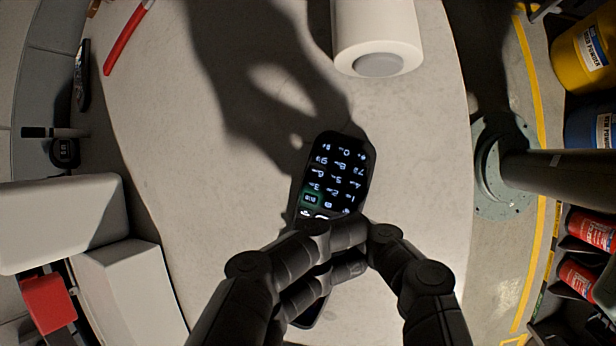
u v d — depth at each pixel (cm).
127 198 22.7
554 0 43.3
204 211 18.3
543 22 64.0
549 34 63.9
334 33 10.3
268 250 7.5
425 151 12.9
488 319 84.9
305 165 15.2
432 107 12.6
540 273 74.8
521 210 75.7
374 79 13.5
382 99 13.4
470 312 88.5
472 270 88.3
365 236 9.4
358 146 13.1
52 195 11.9
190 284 20.1
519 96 75.9
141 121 20.6
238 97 16.4
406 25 8.4
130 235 23.3
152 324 16.2
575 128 58.5
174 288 21.2
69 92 31.2
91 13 26.7
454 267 12.7
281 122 15.5
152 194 20.7
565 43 51.5
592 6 43.3
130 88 21.3
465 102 11.9
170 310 19.0
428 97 12.6
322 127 14.7
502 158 70.5
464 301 89.7
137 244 19.2
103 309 14.8
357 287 14.8
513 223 80.9
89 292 15.6
